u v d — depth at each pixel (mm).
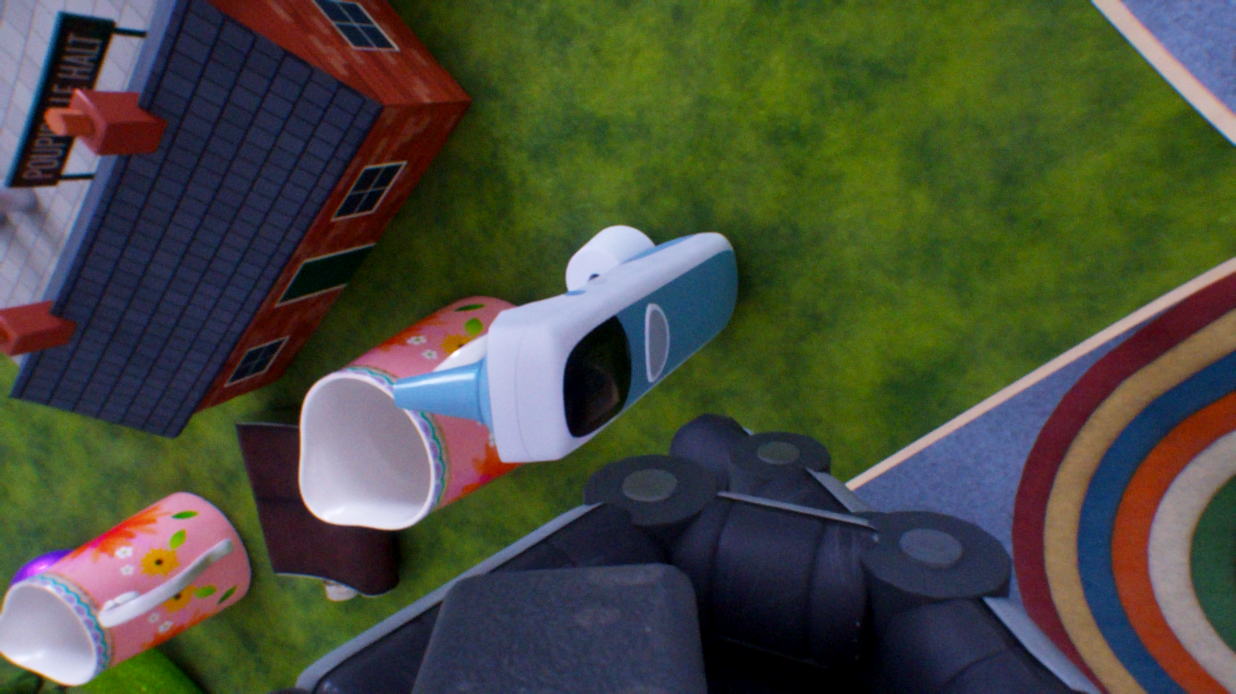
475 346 285
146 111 281
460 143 357
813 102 285
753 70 291
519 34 327
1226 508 1037
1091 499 1100
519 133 342
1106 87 248
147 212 311
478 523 430
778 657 104
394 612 487
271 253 330
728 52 293
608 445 375
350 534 436
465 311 357
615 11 307
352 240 377
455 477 315
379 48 323
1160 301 260
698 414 348
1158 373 1018
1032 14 250
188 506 526
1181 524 1064
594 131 326
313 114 287
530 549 89
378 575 444
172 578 495
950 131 269
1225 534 1048
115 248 322
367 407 365
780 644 90
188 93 278
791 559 88
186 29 263
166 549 499
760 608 89
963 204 275
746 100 295
